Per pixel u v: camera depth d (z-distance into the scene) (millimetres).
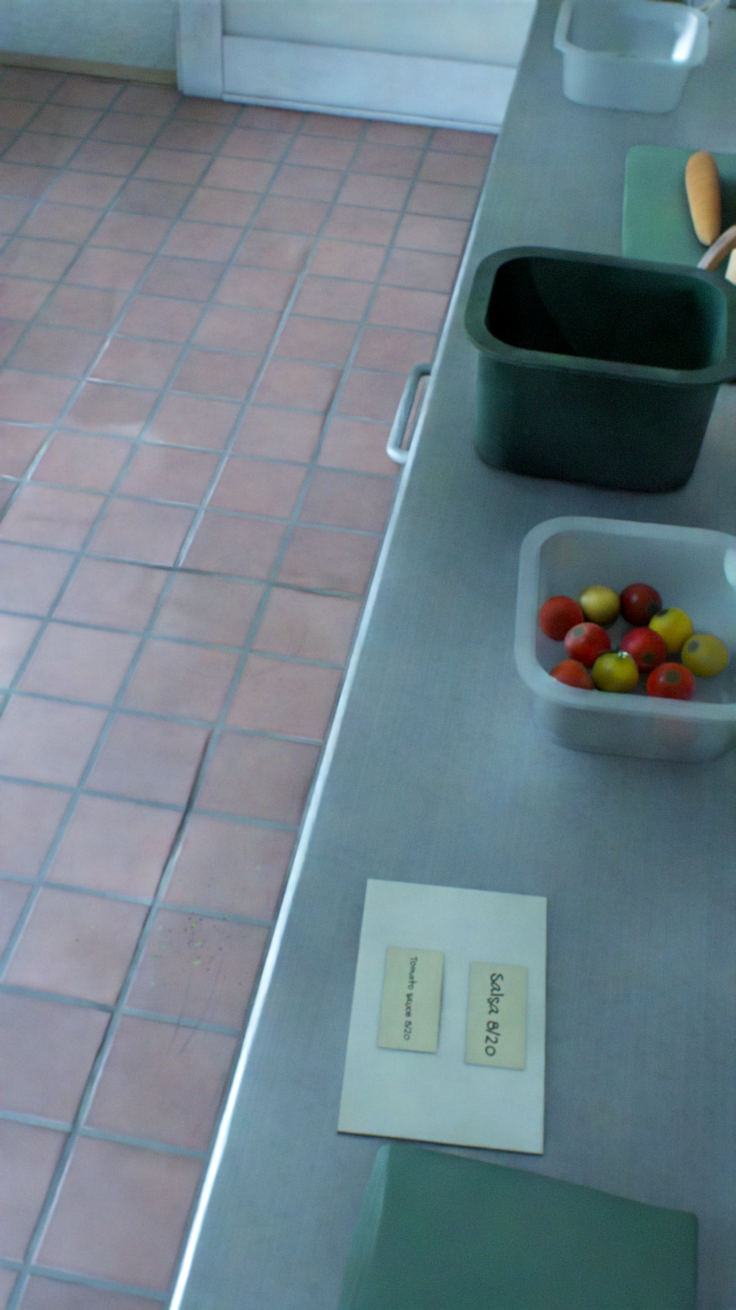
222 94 3553
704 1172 676
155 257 3007
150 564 2315
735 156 1415
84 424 2579
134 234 3072
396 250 3066
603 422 1003
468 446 1077
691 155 1413
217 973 1776
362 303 2908
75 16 3905
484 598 957
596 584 971
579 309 1090
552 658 918
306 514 2421
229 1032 1719
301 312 2875
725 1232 656
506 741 866
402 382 2712
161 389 2666
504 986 740
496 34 3344
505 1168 663
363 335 2823
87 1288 1499
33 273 2942
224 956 1794
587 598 918
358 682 896
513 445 1033
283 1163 671
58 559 2316
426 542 995
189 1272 634
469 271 1261
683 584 974
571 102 1519
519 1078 705
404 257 3046
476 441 1058
